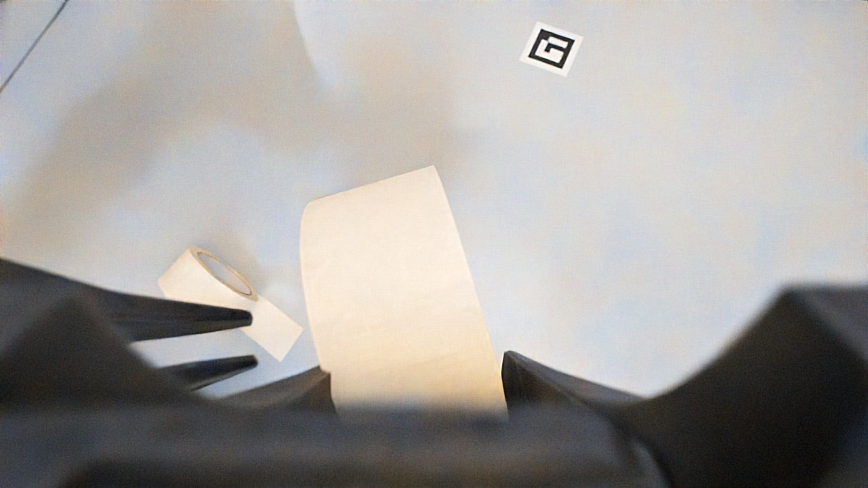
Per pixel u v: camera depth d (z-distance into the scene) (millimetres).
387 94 541
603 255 477
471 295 105
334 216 121
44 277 90
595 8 554
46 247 516
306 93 548
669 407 50
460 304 105
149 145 542
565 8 557
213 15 585
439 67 546
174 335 130
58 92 569
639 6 551
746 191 485
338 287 108
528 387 109
